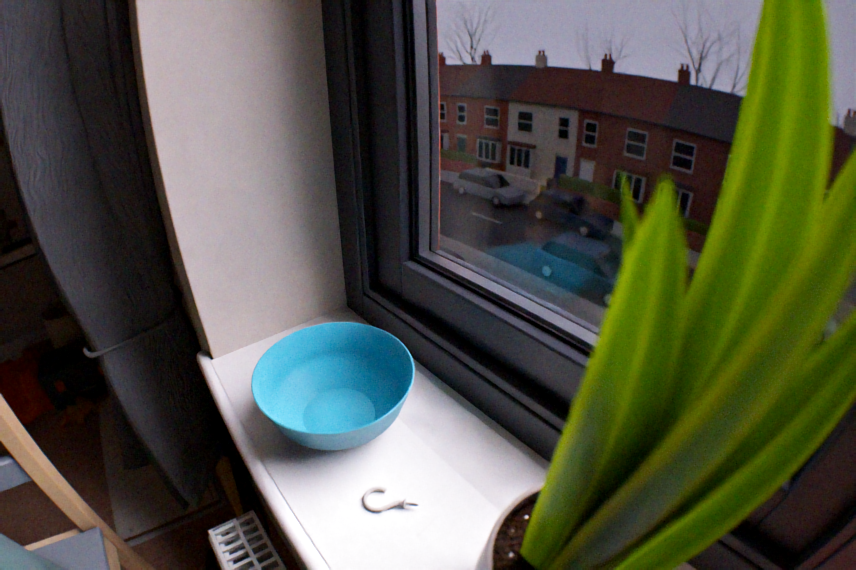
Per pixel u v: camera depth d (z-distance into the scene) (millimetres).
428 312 427
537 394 315
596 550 105
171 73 313
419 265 433
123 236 473
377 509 283
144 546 863
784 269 56
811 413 63
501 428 350
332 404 392
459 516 275
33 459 411
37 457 421
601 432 101
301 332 406
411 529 269
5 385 1147
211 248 411
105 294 492
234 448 674
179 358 639
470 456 326
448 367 397
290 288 493
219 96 350
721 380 54
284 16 349
